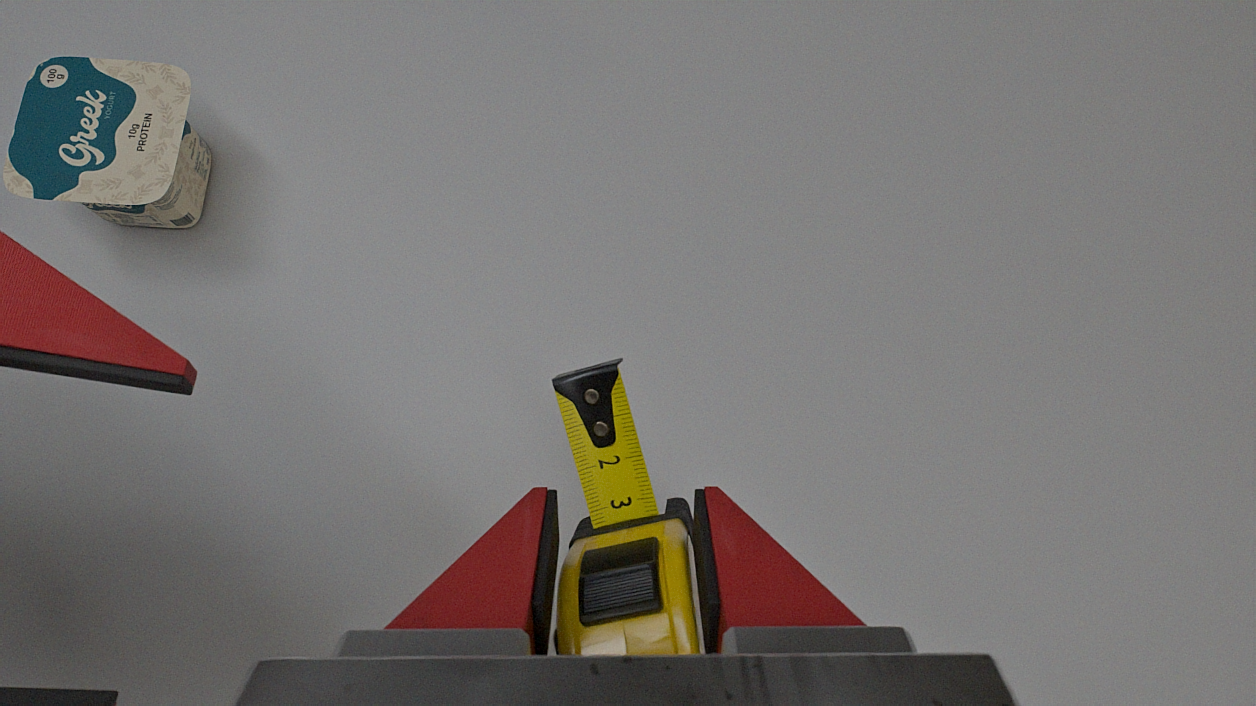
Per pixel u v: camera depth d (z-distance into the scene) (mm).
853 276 361
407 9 384
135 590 317
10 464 327
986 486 341
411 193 362
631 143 372
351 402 339
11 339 126
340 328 346
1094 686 324
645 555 156
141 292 346
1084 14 399
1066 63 392
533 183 366
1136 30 398
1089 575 334
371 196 361
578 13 388
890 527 335
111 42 374
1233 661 328
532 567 139
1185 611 332
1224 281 368
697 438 341
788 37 389
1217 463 348
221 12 380
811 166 373
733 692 96
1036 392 352
